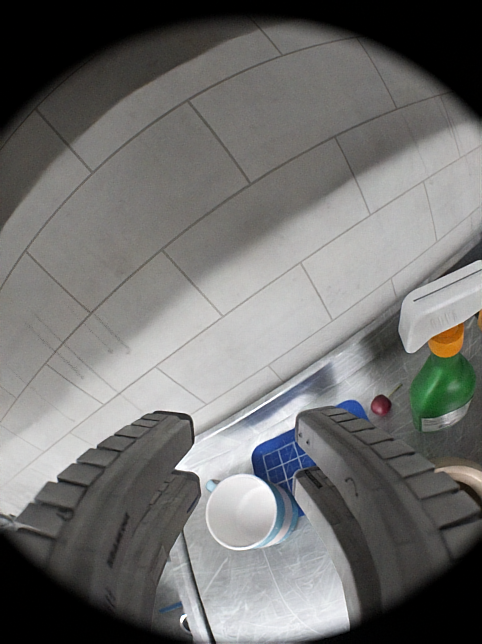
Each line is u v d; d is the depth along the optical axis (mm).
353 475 67
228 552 321
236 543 286
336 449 82
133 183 210
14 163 155
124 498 57
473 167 264
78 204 204
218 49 149
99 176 196
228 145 211
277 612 222
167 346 318
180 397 370
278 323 340
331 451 84
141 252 249
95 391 328
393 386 357
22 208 184
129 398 349
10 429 327
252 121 201
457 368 200
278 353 368
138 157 197
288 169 236
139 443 86
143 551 66
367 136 226
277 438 409
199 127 195
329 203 266
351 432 90
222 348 340
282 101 193
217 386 375
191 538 363
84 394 326
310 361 394
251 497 361
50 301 246
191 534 368
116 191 209
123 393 342
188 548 351
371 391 374
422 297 163
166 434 98
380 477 61
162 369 335
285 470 368
